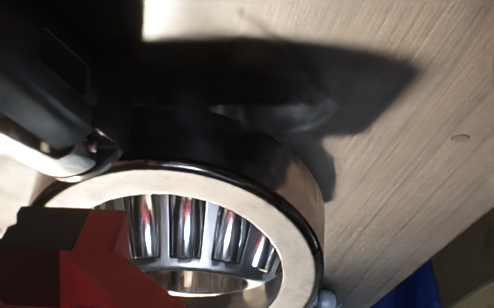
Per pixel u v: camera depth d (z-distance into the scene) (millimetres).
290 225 298
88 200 296
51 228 131
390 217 397
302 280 317
